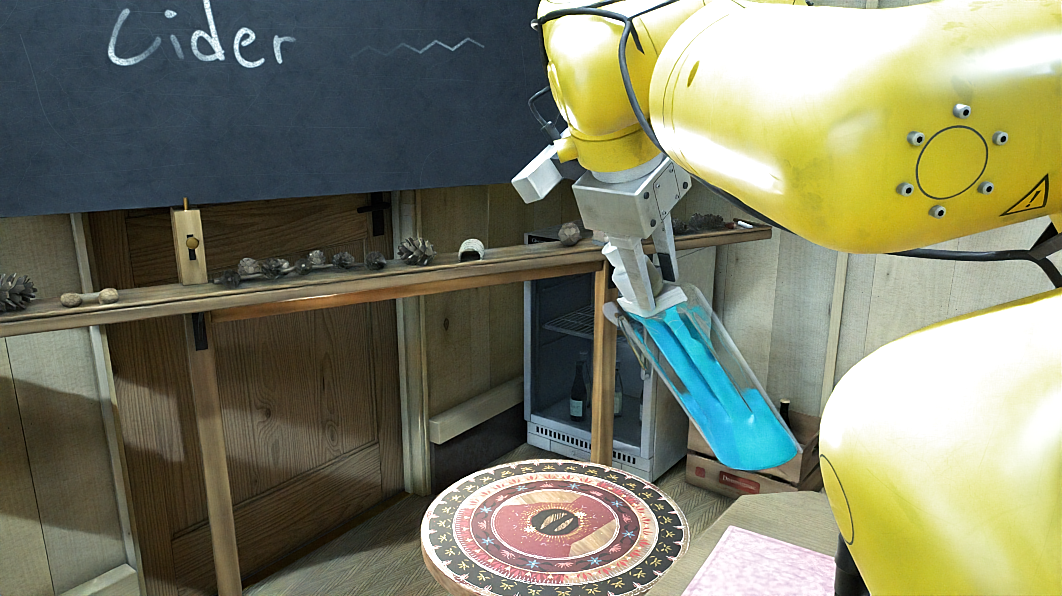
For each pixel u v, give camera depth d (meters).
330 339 2.371
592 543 1.371
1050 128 0.246
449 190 2.551
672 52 0.359
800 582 1.086
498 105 1.828
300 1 1.564
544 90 0.674
